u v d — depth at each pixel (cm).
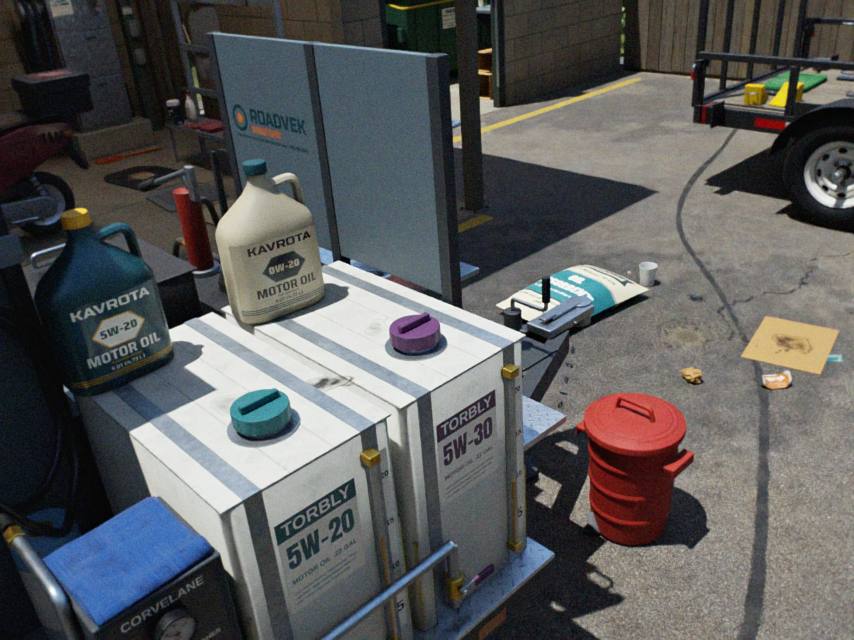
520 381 146.5
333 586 127.0
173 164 648.6
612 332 348.5
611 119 675.5
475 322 149.2
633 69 849.6
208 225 510.7
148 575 100.8
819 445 269.1
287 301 155.6
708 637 203.7
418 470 133.4
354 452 121.0
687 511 245.3
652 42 819.9
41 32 637.2
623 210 480.7
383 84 148.5
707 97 494.3
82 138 669.9
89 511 156.5
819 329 336.9
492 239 454.6
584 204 494.9
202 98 793.8
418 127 145.8
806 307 355.9
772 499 247.3
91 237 129.5
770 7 722.1
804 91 488.6
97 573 102.9
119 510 151.7
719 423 284.1
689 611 211.4
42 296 127.5
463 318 151.0
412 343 137.8
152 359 139.7
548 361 238.8
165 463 116.9
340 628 126.6
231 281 151.4
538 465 270.4
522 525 162.9
